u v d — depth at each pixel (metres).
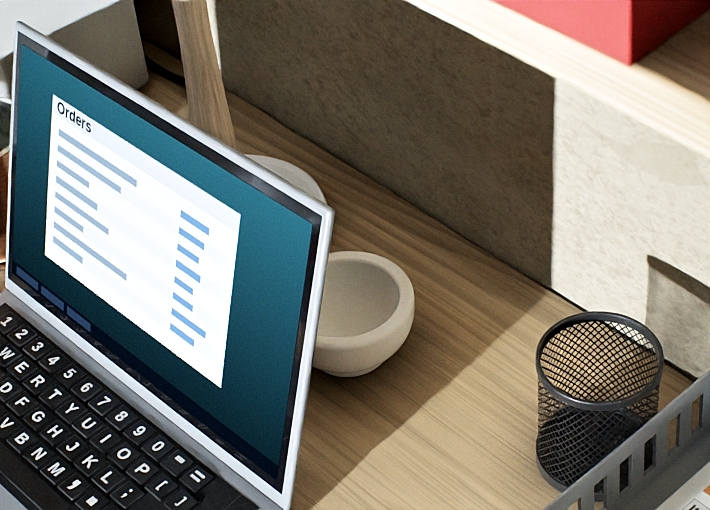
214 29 1.347
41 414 1.079
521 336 1.120
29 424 1.074
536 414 1.063
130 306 1.062
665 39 0.486
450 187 1.190
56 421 1.073
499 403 1.074
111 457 1.044
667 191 0.992
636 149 0.994
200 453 1.042
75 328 1.123
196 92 1.129
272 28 1.270
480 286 1.163
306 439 1.065
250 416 0.996
